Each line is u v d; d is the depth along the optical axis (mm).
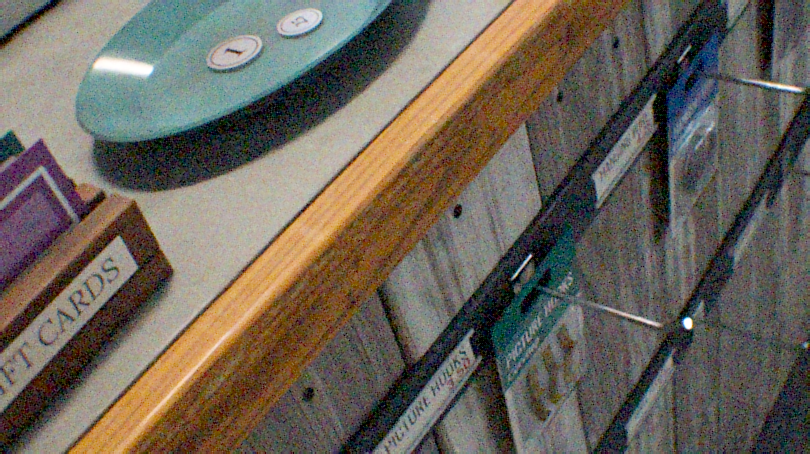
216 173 380
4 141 313
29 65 498
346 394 414
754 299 926
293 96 408
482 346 482
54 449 291
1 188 296
